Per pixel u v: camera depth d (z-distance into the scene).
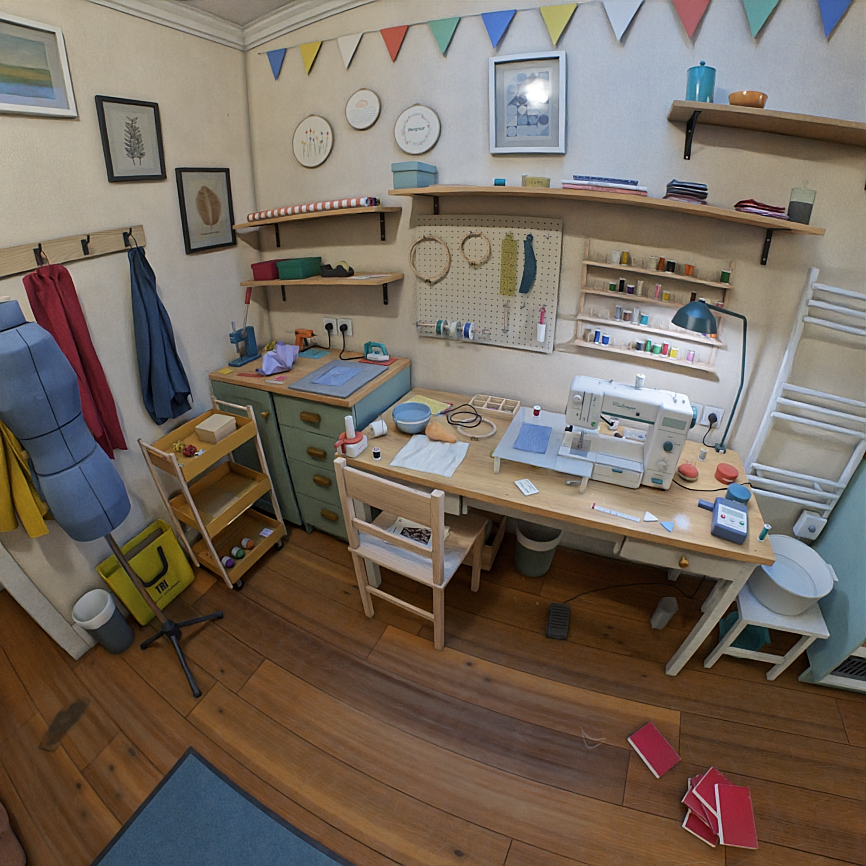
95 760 0.956
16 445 0.939
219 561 1.582
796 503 1.393
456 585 1.833
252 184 1.747
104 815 0.818
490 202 1.404
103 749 0.995
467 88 1.198
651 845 0.819
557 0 0.922
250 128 1.600
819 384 1.160
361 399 1.569
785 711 1.097
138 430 1.522
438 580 1.280
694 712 1.177
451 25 1.073
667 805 0.912
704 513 1.105
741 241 1.088
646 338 1.410
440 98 1.253
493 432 1.535
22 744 0.934
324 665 1.445
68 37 0.792
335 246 1.764
